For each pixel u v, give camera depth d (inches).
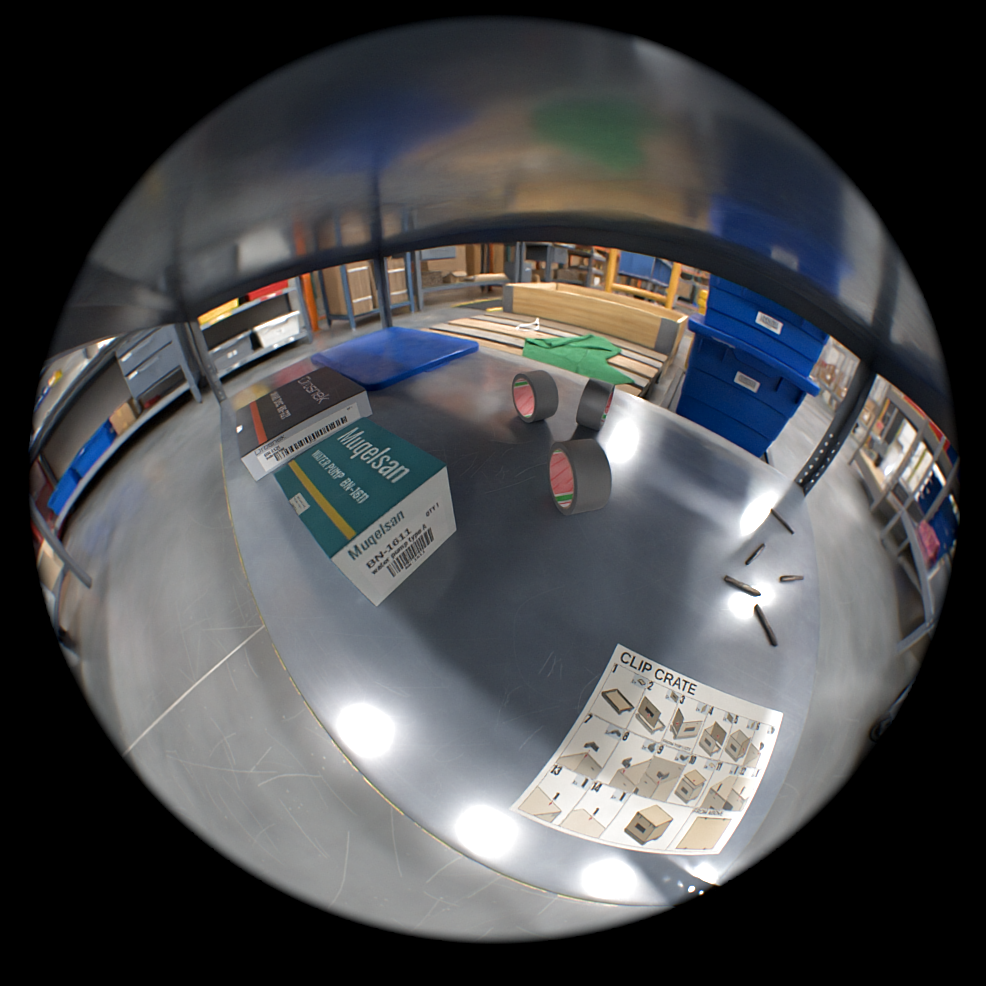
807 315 9.66
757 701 6.09
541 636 10.19
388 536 9.71
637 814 3.92
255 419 18.40
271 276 25.60
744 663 7.77
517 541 13.67
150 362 30.06
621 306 48.76
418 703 8.03
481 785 5.70
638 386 34.02
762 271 10.16
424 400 24.22
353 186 6.16
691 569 12.02
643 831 3.14
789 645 7.49
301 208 6.57
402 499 9.55
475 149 4.60
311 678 8.03
